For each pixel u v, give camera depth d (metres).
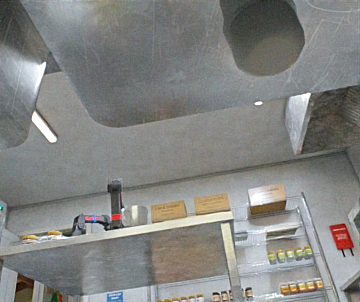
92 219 2.597
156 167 4.303
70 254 1.756
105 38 0.419
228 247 1.544
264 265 3.873
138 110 0.535
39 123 3.263
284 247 3.943
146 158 4.107
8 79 0.518
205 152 4.134
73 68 0.452
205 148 4.061
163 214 3.992
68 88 3.031
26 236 1.745
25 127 0.549
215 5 0.397
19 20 0.575
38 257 1.743
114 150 3.898
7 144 0.571
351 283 3.289
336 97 3.383
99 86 0.484
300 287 3.373
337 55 0.482
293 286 3.386
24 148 3.689
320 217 4.062
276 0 0.286
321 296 3.619
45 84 2.964
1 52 0.510
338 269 3.732
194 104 0.537
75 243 1.642
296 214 4.126
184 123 3.621
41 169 4.065
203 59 0.463
